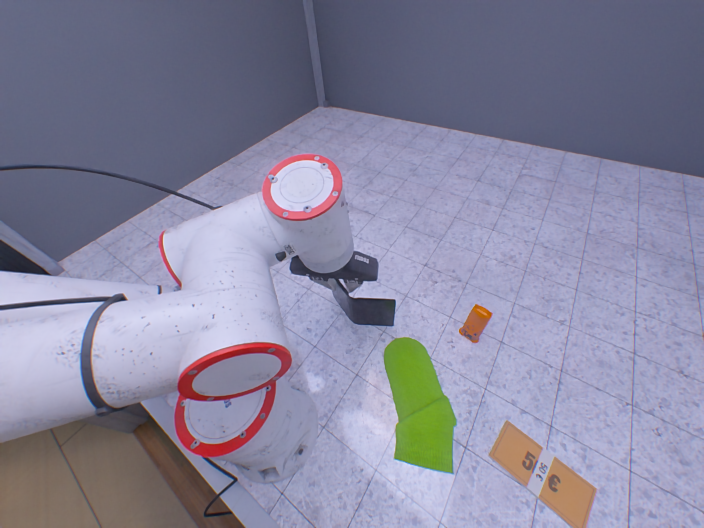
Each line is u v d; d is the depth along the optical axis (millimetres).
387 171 984
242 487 431
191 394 197
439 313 601
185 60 870
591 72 819
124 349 176
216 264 227
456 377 512
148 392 188
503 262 679
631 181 846
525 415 464
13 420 160
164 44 811
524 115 983
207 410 310
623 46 752
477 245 722
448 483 414
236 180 1021
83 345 170
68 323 179
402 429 454
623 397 470
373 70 1180
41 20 614
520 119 997
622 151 897
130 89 787
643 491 392
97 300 210
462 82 1023
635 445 427
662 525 369
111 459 1174
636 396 470
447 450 438
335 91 1352
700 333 530
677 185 818
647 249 672
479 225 770
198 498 1066
